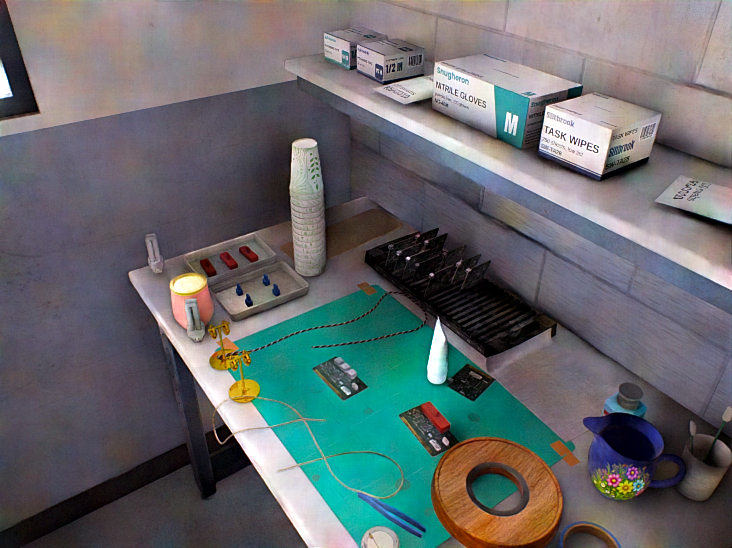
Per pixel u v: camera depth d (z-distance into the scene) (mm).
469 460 1007
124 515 1907
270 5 1490
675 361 1140
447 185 1522
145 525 1879
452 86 1083
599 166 887
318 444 1065
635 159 925
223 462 1925
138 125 1440
